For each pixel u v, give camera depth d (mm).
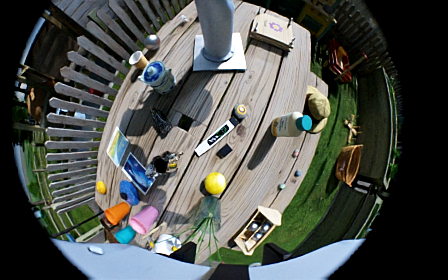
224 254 835
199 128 349
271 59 348
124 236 240
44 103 599
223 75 360
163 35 419
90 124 702
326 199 757
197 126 350
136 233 322
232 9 178
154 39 350
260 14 335
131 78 408
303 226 751
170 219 320
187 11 430
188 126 1032
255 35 350
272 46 353
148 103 380
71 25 367
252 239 454
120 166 367
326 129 887
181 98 367
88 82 553
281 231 801
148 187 343
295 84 327
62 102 373
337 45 738
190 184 330
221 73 361
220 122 343
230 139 334
